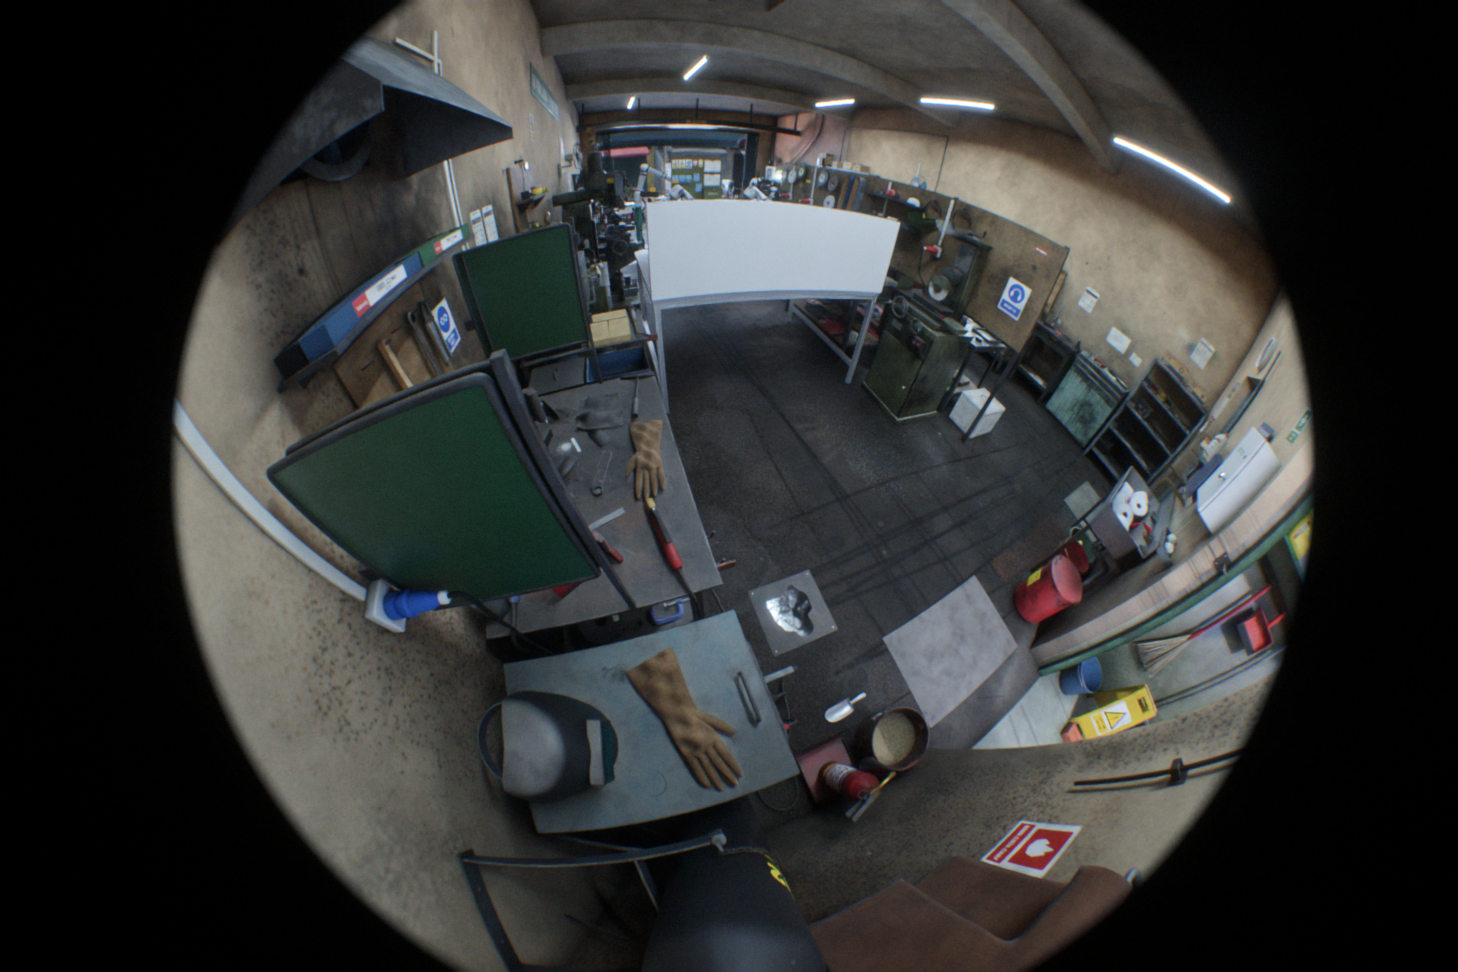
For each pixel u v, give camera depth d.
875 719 1.106
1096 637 0.967
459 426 0.283
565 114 3.074
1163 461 1.841
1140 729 0.247
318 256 0.203
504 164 1.139
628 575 0.855
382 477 0.266
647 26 1.354
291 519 0.194
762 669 1.400
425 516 0.339
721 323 3.499
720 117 6.365
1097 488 2.369
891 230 1.814
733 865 0.291
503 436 0.319
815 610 1.603
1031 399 3.300
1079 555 1.620
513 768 0.309
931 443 2.501
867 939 0.156
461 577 0.464
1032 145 2.000
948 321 1.950
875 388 2.723
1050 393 3.237
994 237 1.652
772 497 2.048
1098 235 1.873
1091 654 0.968
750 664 0.718
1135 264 1.580
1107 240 1.791
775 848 0.721
